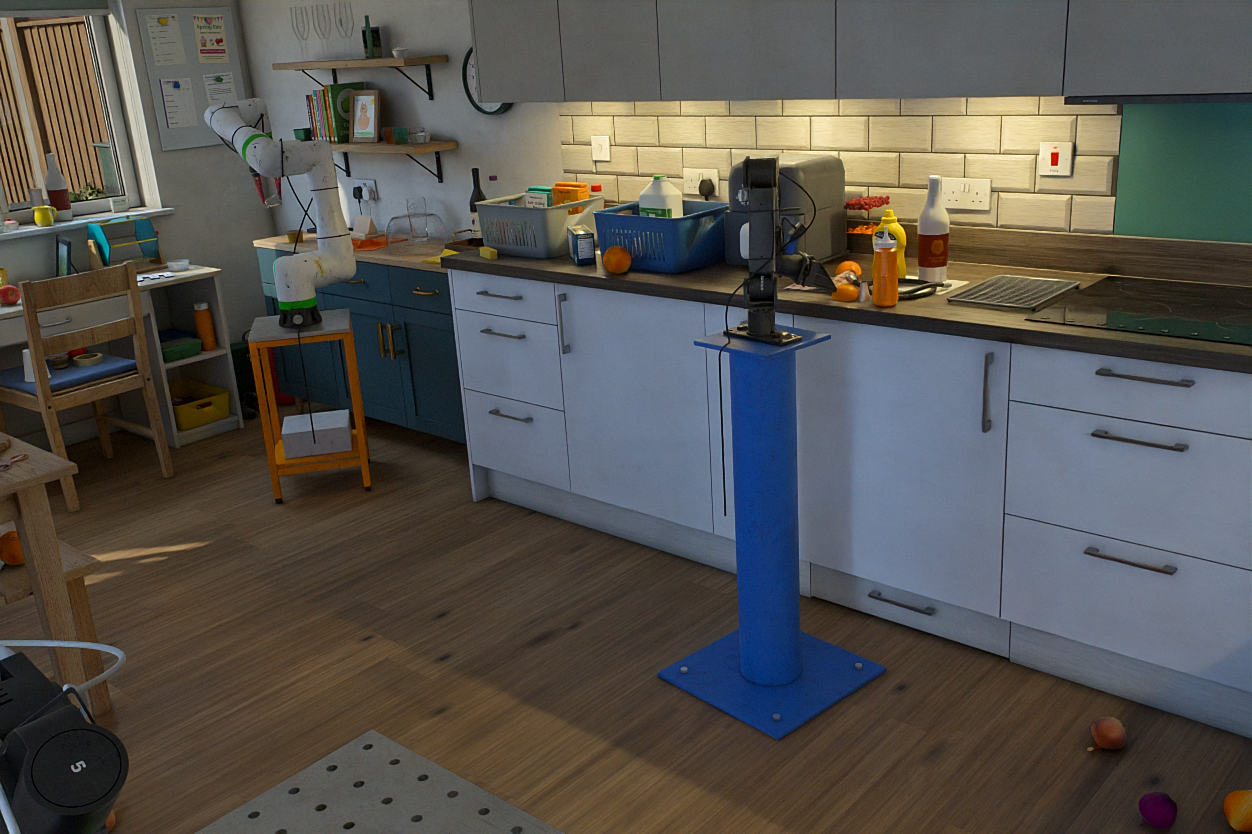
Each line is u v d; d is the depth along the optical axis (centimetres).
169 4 521.6
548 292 370.3
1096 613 275.4
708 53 330.7
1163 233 299.7
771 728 277.8
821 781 259.7
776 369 269.8
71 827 70.4
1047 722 276.1
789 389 273.3
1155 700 278.7
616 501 375.8
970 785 255.6
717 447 340.3
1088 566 273.4
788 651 293.3
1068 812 245.6
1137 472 259.6
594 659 315.2
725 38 325.5
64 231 503.5
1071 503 271.9
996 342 273.3
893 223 316.0
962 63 282.7
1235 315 263.7
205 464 483.9
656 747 275.3
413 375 463.5
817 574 336.7
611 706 293.0
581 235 366.0
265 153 415.0
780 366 270.0
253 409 553.3
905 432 296.4
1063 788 253.0
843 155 354.3
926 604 314.4
